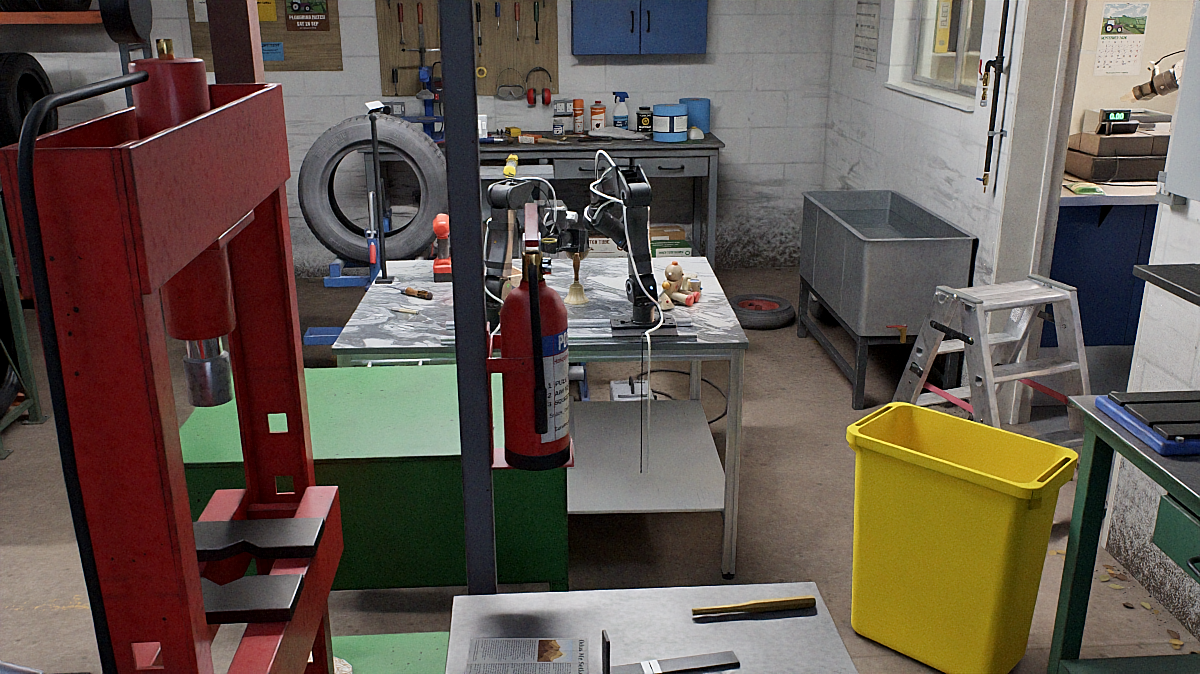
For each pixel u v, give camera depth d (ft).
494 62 20.649
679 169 19.527
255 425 6.055
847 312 15.080
